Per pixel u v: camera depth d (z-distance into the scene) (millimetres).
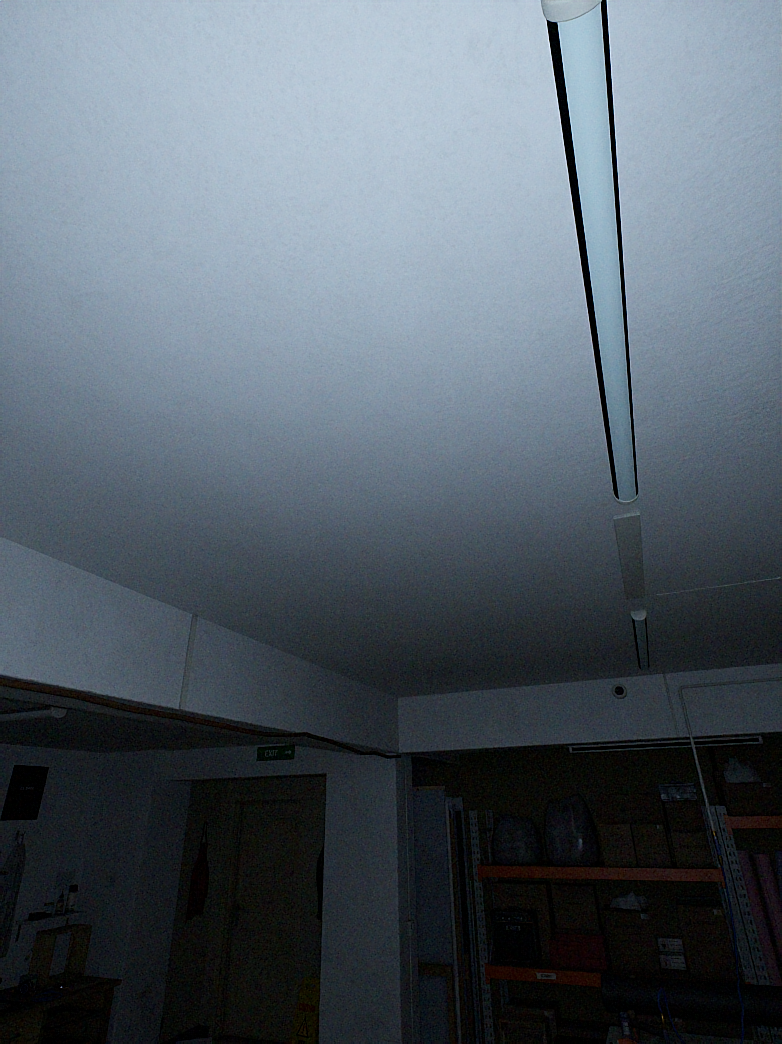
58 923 4515
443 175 792
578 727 3930
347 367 1133
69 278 933
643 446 1402
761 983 3769
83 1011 4094
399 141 751
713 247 903
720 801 4583
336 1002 3804
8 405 1218
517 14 633
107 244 879
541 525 1787
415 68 677
